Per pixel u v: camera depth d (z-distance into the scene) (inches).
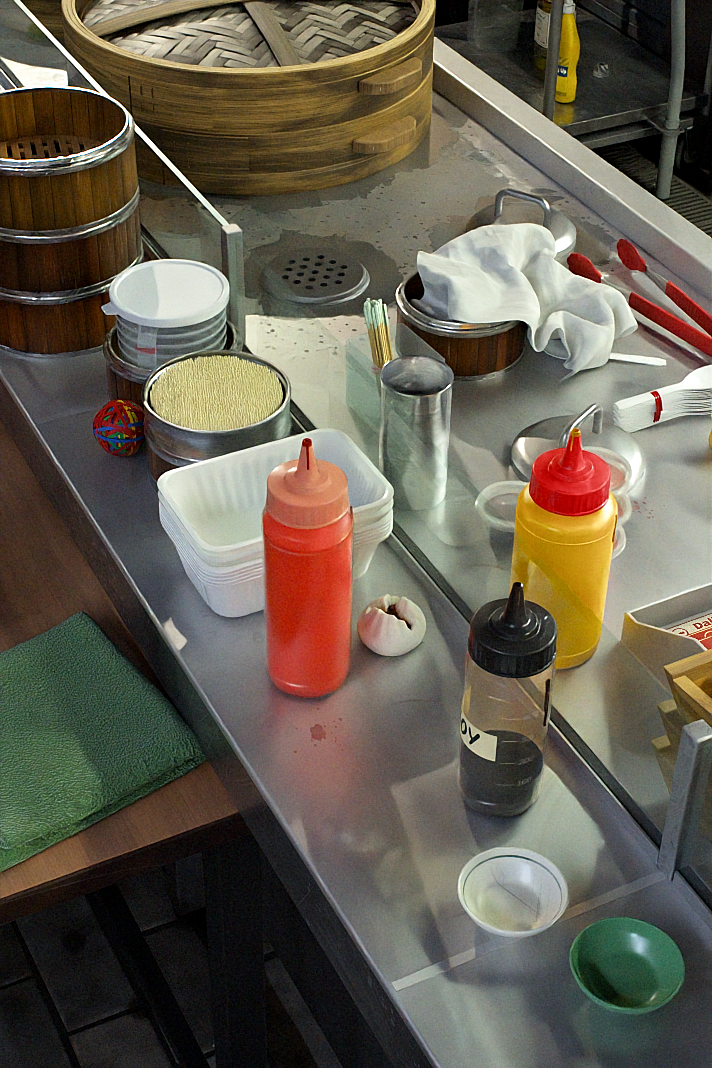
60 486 61.88
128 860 51.36
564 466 49.79
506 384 65.86
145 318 60.62
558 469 49.80
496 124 82.73
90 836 51.75
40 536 63.15
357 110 76.96
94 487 60.32
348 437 56.75
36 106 67.68
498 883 46.27
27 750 53.47
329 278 71.43
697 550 57.99
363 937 45.00
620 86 149.97
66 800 51.84
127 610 57.86
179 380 59.69
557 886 45.62
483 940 44.97
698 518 59.38
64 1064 80.58
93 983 84.23
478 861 46.08
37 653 56.82
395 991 43.66
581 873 46.81
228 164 76.76
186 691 53.74
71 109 67.75
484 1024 42.91
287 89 74.84
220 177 77.20
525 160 81.05
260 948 60.35
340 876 46.61
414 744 50.59
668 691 52.32
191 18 79.76
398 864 46.97
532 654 44.48
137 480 60.68
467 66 86.21
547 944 44.90
